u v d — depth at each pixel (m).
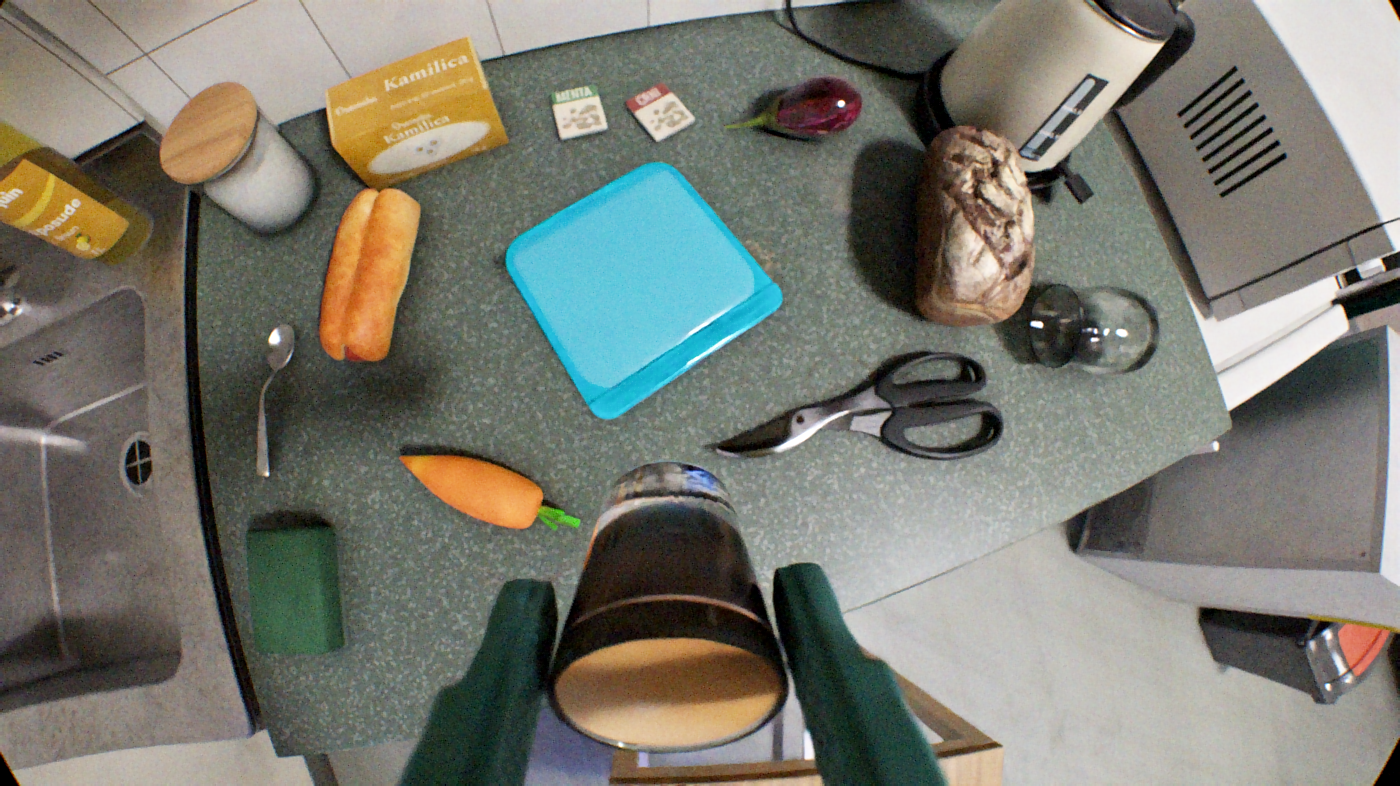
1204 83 0.470
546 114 0.490
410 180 0.464
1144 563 1.110
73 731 0.318
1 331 0.387
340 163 0.462
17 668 0.433
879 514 0.437
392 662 0.378
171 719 0.338
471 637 0.389
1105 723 1.260
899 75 0.534
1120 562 1.202
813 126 0.469
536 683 0.101
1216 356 0.565
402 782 0.066
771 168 0.497
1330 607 0.740
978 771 0.451
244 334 0.420
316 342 0.425
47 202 0.301
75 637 0.502
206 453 0.395
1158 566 1.078
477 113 0.426
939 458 0.438
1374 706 1.326
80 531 0.535
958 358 0.458
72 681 0.406
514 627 0.103
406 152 0.429
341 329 0.383
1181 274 0.584
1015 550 1.347
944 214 0.405
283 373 0.417
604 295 0.450
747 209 0.485
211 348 0.414
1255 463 0.885
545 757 1.144
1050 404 0.473
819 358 0.461
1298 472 0.761
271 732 0.351
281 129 0.465
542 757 1.143
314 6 0.361
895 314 0.476
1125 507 1.234
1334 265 0.377
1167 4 0.322
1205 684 1.302
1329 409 0.726
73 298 0.405
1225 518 0.913
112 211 0.368
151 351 0.406
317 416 0.412
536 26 0.476
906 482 0.445
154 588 0.538
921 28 0.558
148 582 0.539
